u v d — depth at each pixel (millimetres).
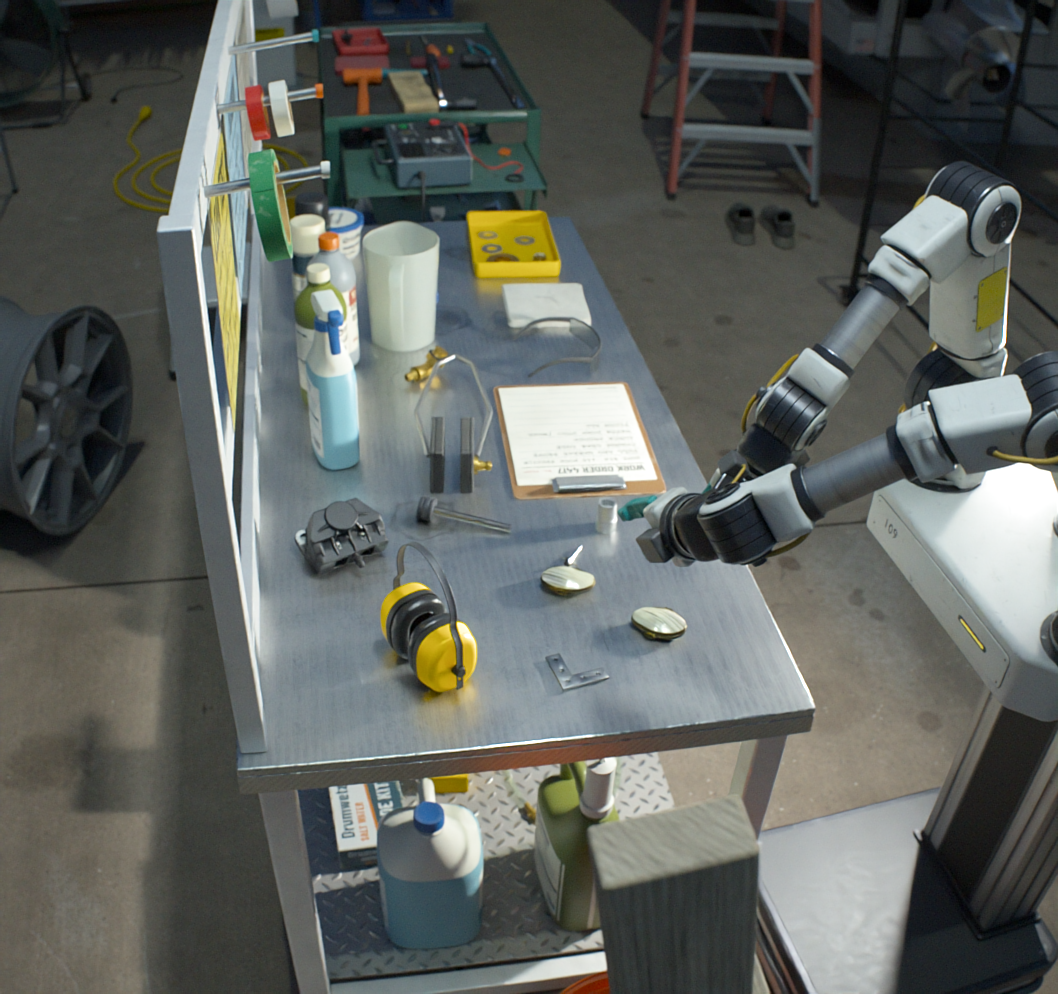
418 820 1644
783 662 1498
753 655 1507
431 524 1709
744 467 1212
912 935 1768
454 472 1814
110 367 3009
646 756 2138
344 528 1591
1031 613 1264
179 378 1043
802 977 1711
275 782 1350
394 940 1790
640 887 629
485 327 2186
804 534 1082
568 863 1720
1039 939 1751
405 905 1715
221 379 1314
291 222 2064
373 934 1814
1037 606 1273
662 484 1798
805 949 1751
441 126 2840
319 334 1710
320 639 1510
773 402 1257
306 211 2143
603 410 1958
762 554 1103
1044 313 3635
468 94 3138
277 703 1416
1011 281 3807
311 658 1481
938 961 1726
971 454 1000
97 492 3005
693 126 4691
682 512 1158
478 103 3075
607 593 1599
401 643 1449
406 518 1718
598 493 1775
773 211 4547
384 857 1700
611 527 1696
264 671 1459
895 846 1914
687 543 1169
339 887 1885
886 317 1241
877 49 5219
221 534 1154
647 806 2043
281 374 2034
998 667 1249
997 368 1373
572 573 1595
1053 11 5258
